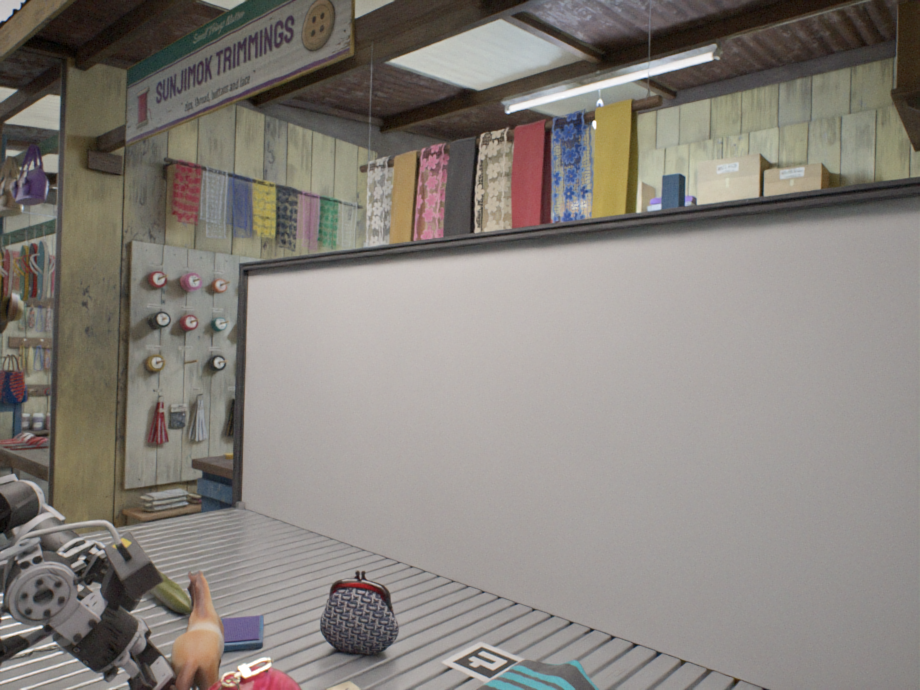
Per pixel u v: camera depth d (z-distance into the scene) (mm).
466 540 1251
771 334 895
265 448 1720
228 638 965
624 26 3092
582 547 1083
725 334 936
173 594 1087
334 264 1543
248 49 2243
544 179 1533
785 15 2855
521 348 1175
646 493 1011
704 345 956
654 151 4227
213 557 1368
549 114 4612
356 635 949
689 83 4075
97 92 3094
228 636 972
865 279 823
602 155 1383
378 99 4070
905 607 787
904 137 3361
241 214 3626
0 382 4112
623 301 1044
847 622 827
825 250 854
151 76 2709
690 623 960
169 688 609
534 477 1150
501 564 1194
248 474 1772
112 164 3122
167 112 2611
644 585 1009
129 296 3212
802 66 3699
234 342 3639
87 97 3061
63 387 3005
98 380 3121
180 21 2799
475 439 1242
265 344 1732
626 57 3335
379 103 4171
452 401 1283
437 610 1131
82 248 3056
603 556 1057
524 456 1166
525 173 1517
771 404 893
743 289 921
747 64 3752
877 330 813
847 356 834
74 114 3020
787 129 3720
